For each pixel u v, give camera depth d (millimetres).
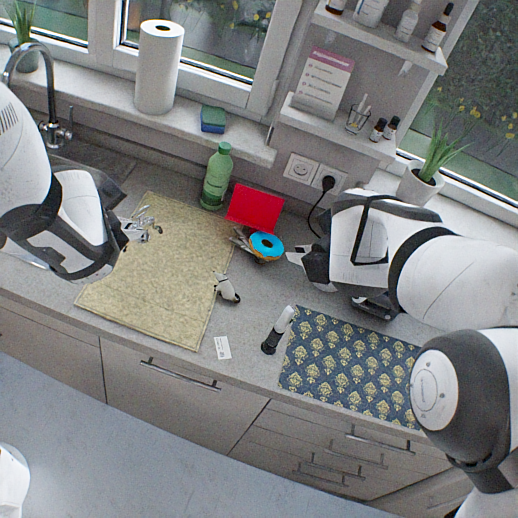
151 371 1068
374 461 1184
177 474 758
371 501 1499
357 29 765
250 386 907
